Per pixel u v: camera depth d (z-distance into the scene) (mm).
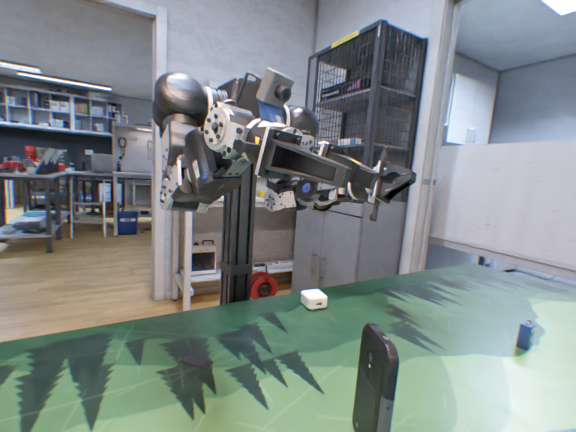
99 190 7300
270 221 2743
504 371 475
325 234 1958
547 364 502
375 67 1572
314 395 394
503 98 4058
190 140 449
